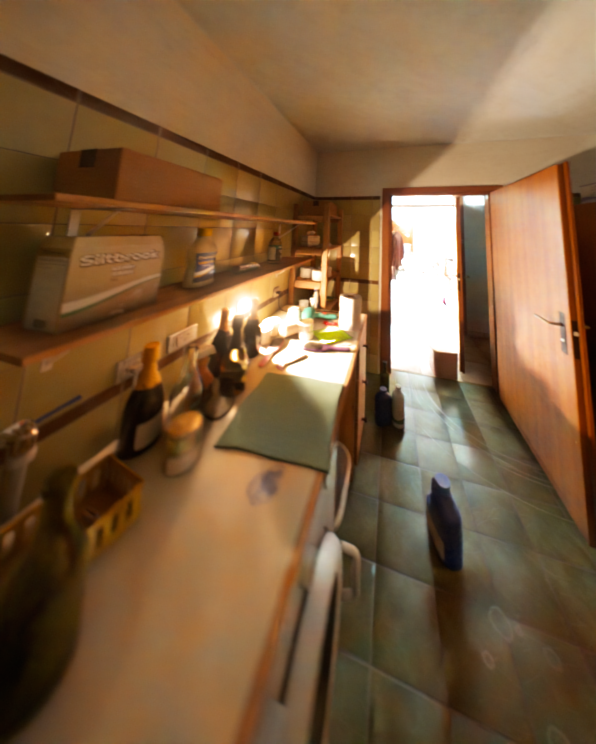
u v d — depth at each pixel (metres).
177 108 0.807
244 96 1.173
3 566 0.359
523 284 1.349
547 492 1.063
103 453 0.544
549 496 1.047
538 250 1.206
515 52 0.990
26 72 0.469
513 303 1.465
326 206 1.681
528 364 1.293
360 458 1.201
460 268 2.046
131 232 0.661
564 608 0.734
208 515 0.432
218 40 0.964
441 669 0.626
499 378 1.662
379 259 2.038
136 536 0.400
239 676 0.278
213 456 0.543
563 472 1.016
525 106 1.405
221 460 0.534
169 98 0.778
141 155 0.495
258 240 1.298
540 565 0.828
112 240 0.488
